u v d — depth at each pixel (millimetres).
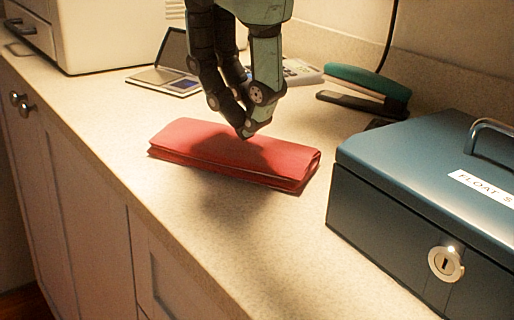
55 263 1099
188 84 738
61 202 863
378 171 365
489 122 359
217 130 543
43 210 1042
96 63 770
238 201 465
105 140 566
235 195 475
